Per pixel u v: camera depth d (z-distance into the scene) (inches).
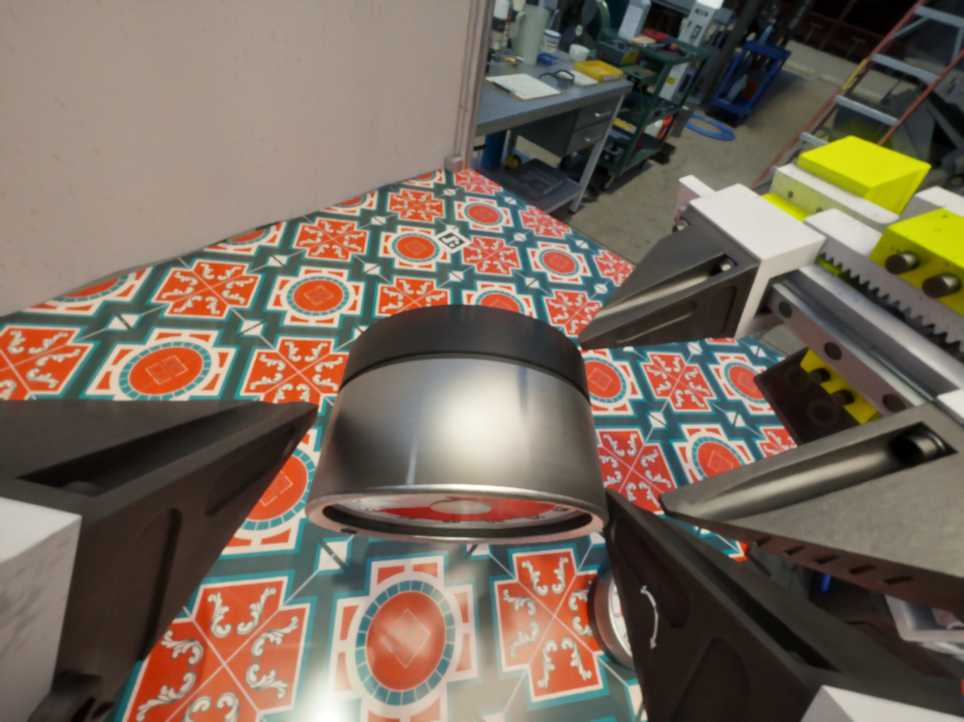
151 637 2.03
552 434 3.13
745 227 4.94
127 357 15.72
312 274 20.98
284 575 12.24
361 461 2.90
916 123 171.72
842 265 4.39
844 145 5.20
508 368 3.29
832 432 6.51
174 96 15.92
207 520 2.19
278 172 21.32
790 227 4.72
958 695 13.96
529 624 12.82
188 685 10.29
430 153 29.99
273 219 22.92
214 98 17.14
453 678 11.54
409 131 27.09
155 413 2.37
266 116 19.14
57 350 15.28
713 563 2.93
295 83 19.18
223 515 2.37
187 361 16.17
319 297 20.03
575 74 70.72
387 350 3.50
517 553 14.15
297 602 11.88
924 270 3.58
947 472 2.85
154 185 17.20
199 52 15.81
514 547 14.26
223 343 17.08
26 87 12.97
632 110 108.78
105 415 2.14
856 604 13.39
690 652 2.41
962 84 104.99
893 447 3.26
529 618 12.93
